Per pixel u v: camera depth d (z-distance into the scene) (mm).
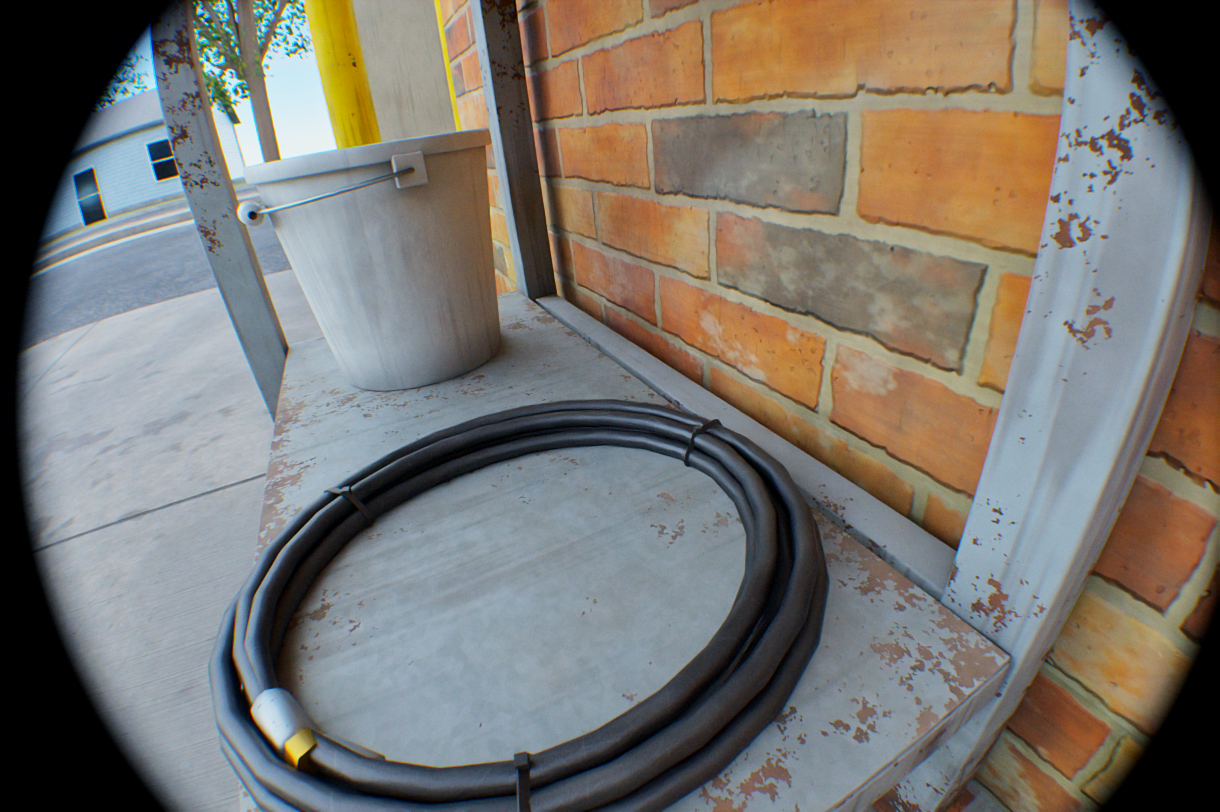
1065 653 280
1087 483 189
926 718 218
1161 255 145
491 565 325
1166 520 216
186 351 1472
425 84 3012
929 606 270
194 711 465
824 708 229
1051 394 193
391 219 465
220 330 1621
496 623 286
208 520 742
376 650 274
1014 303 260
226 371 1284
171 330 1705
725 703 210
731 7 365
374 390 563
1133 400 166
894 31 267
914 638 254
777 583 280
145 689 482
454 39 1030
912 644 251
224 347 1460
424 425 488
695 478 385
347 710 243
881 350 348
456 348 561
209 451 927
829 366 396
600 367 568
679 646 265
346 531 348
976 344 286
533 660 264
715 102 416
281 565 300
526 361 599
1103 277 165
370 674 261
